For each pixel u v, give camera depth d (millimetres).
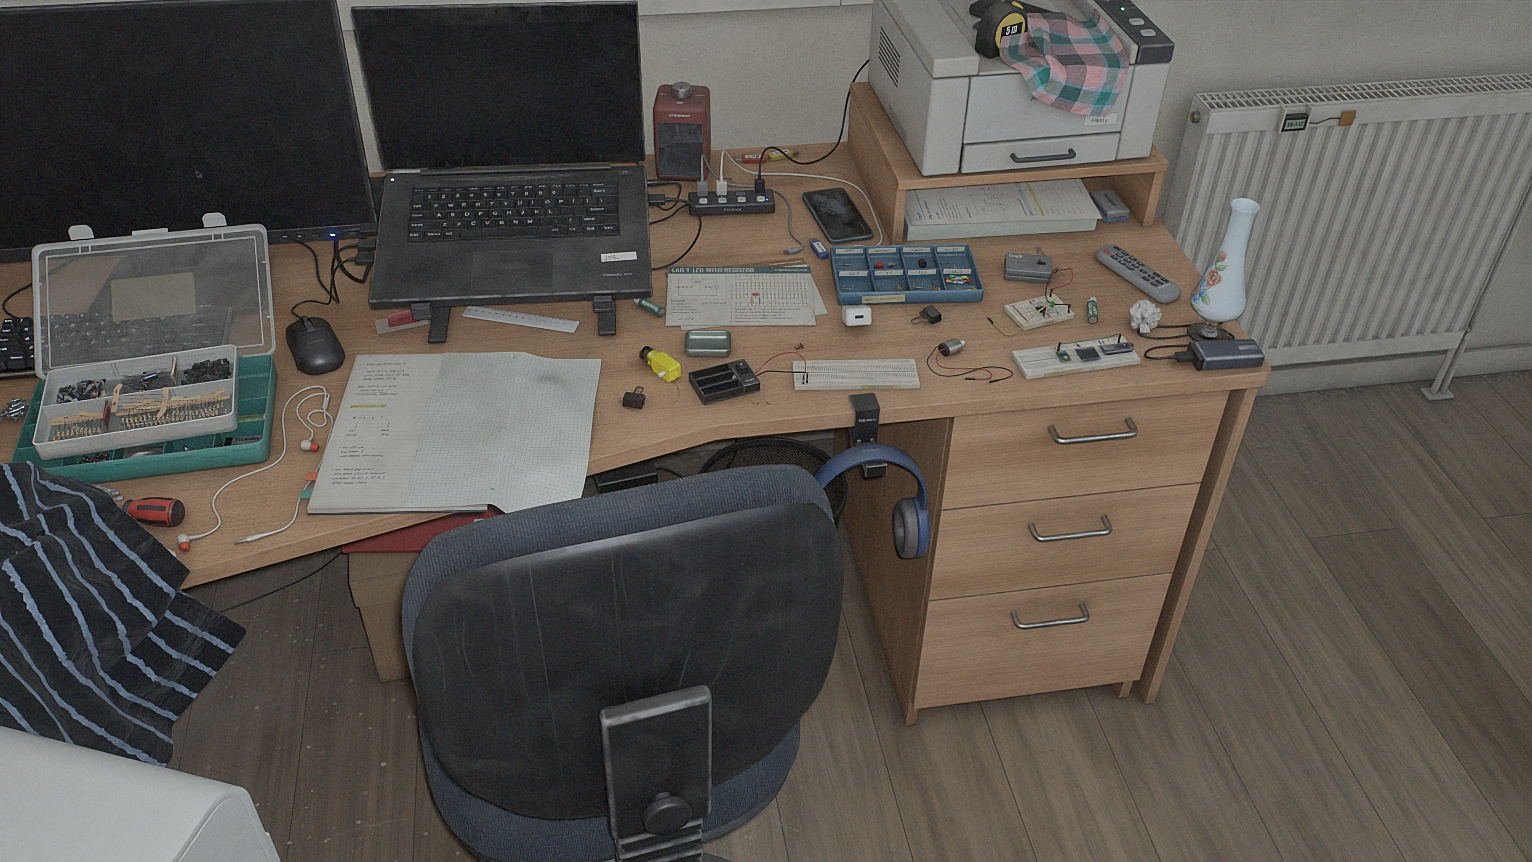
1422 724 2232
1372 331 2721
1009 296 1887
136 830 1042
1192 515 2000
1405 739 2208
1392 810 2101
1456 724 2234
